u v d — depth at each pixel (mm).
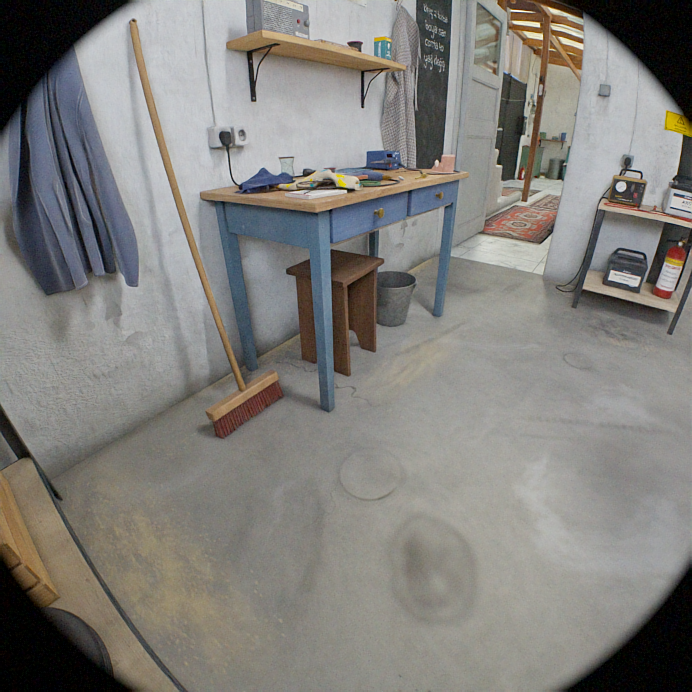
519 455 1136
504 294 2263
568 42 5721
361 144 1787
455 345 1734
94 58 784
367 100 1712
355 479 1074
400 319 1892
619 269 1931
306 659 669
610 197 1855
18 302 851
